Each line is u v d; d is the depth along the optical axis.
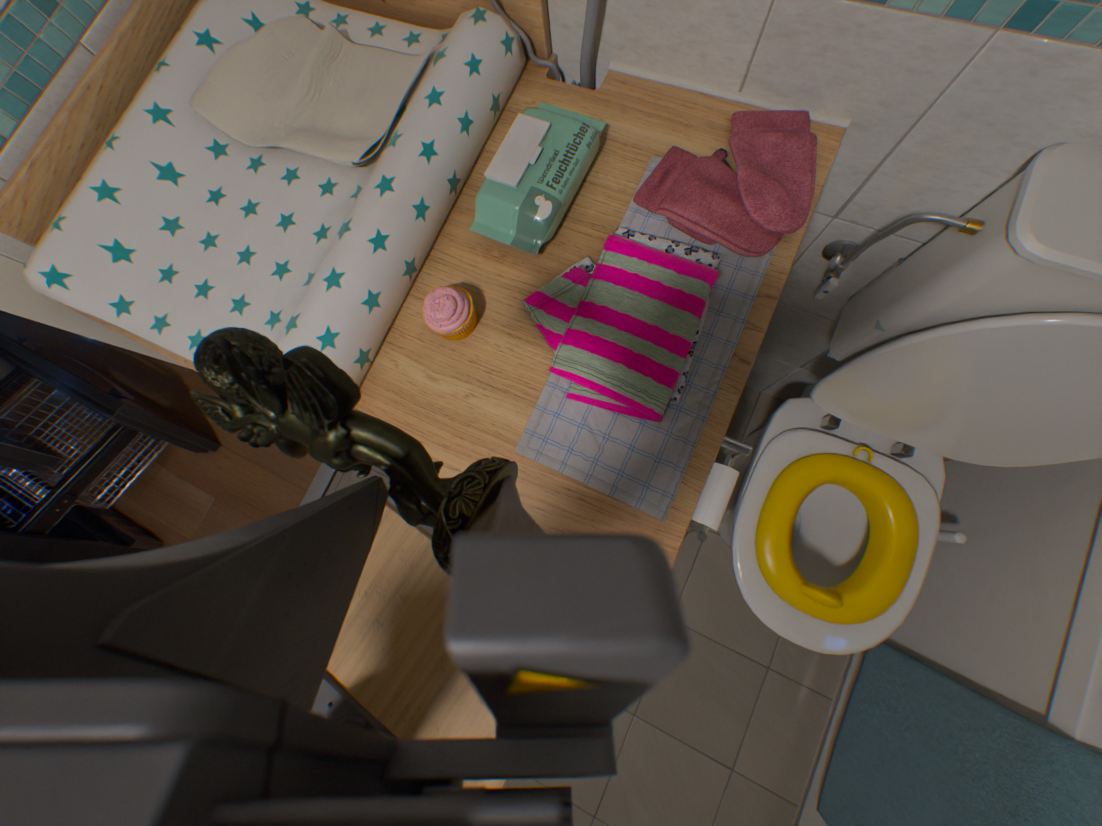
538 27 0.511
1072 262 0.383
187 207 0.537
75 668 0.053
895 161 0.497
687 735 1.156
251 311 0.498
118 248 0.516
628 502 0.428
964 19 0.363
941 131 0.448
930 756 0.769
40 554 1.129
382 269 0.452
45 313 0.572
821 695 1.137
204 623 0.072
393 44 0.551
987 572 0.835
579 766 0.063
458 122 0.476
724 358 0.445
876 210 0.566
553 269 0.490
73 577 0.053
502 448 0.456
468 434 0.464
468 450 0.460
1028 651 0.710
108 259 0.513
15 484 1.377
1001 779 0.652
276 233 0.515
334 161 0.496
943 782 0.729
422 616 0.451
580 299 0.459
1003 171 0.458
